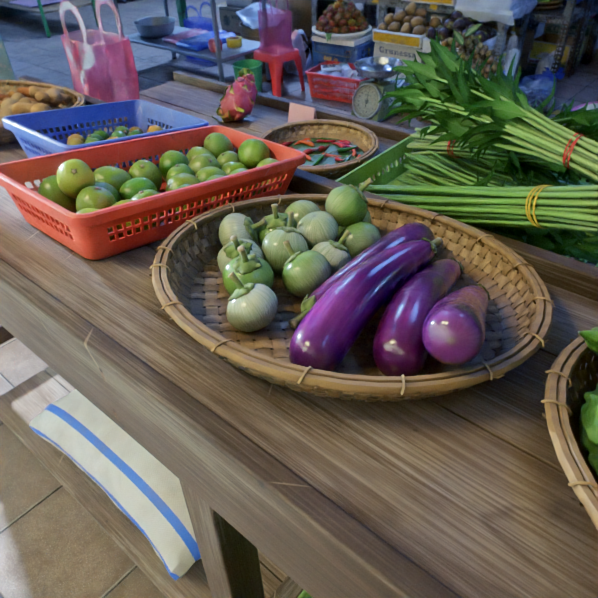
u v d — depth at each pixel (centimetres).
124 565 115.2
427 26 333.6
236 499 39.6
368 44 352.8
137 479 110.1
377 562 30.6
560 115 80.1
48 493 129.3
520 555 31.9
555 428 35.2
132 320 49.5
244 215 60.9
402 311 44.6
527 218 60.3
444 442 39.1
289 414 40.4
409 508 34.1
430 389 38.0
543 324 45.9
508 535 33.0
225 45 362.8
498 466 37.6
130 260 59.3
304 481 34.8
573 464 32.6
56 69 419.0
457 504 34.7
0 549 118.9
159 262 50.7
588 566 31.6
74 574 114.1
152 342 46.9
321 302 44.4
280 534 37.1
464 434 40.0
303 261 51.7
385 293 47.5
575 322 54.6
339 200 58.7
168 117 92.3
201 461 40.7
